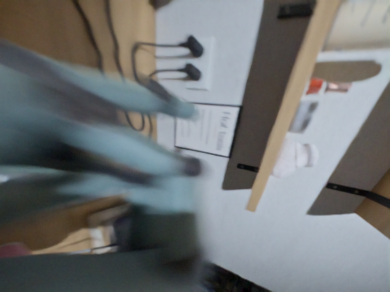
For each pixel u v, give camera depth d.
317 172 0.290
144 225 0.053
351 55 0.216
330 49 0.171
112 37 0.255
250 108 0.298
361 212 0.265
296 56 0.241
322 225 0.325
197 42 0.261
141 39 0.297
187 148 0.385
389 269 0.301
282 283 0.437
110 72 0.271
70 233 0.271
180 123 0.365
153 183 0.062
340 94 0.236
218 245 0.493
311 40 0.120
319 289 0.390
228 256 0.493
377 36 0.145
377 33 0.143
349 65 0.220
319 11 0.112
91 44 0.235
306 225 0.340
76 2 0.204
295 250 0.377
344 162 0.266
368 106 0.228
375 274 0.316
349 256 0.325
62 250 0.270
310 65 0.126
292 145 0.212
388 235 0.197
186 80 0.320
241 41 0.264
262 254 0.428
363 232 0.296
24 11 0.175
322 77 0.237
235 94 0.300
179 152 0.416
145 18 0.290
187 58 0.313
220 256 0.510
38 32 0.188
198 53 0.279
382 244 0.290
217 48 0.283
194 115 0.071
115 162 0.052
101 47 0.247
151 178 0.062
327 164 0.278
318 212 0.318
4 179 0.161
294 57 0.242
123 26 0.263
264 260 0.433
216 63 0.293
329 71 0.231
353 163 0.262
